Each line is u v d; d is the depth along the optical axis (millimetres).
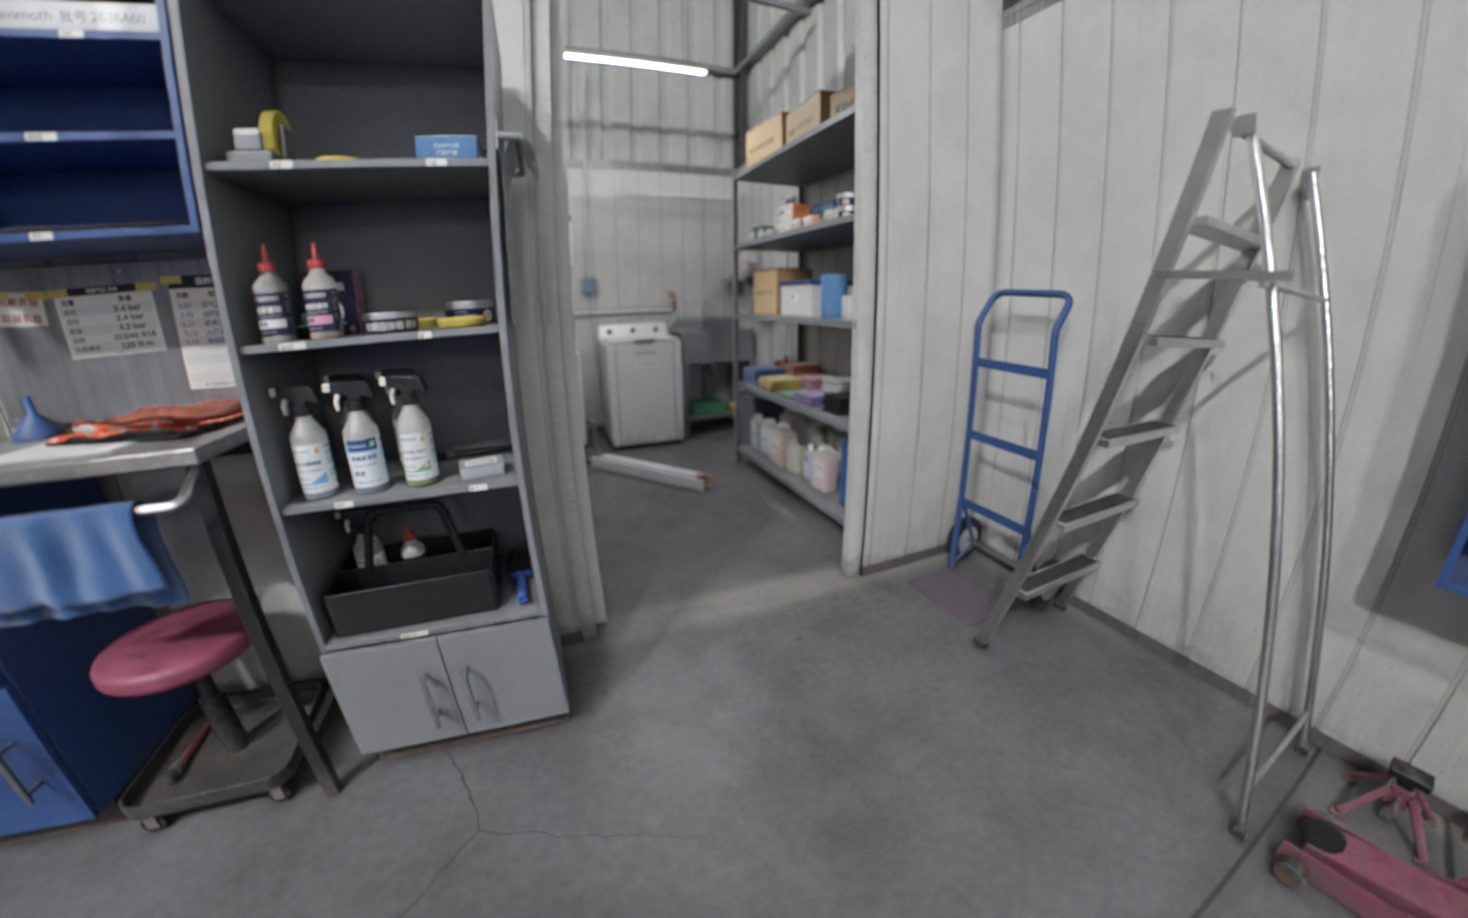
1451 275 746
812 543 2339
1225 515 1240
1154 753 1086
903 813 1007
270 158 714
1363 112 822
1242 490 1195
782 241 2662
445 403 1208
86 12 582
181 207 847
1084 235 1539
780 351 3843
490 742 1171
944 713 1300
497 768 1095
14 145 593
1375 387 893
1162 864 820
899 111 1566
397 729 1021
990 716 1274
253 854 802
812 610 1817
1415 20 707
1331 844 725
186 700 1050
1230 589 1235
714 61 3922
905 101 1565
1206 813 909
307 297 805
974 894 817
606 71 3626
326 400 1080
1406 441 850
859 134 1570
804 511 2699
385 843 873
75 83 696
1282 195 961
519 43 1085
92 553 615
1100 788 1013
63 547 603
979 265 1881
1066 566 1552
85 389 859
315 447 877
